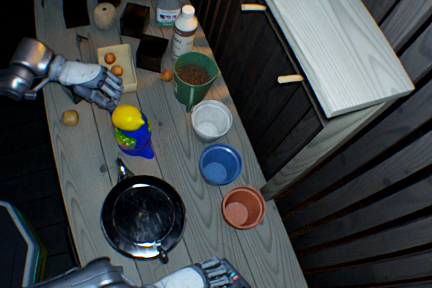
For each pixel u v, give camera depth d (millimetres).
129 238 785
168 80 1064
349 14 475
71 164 935
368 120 536
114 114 833
